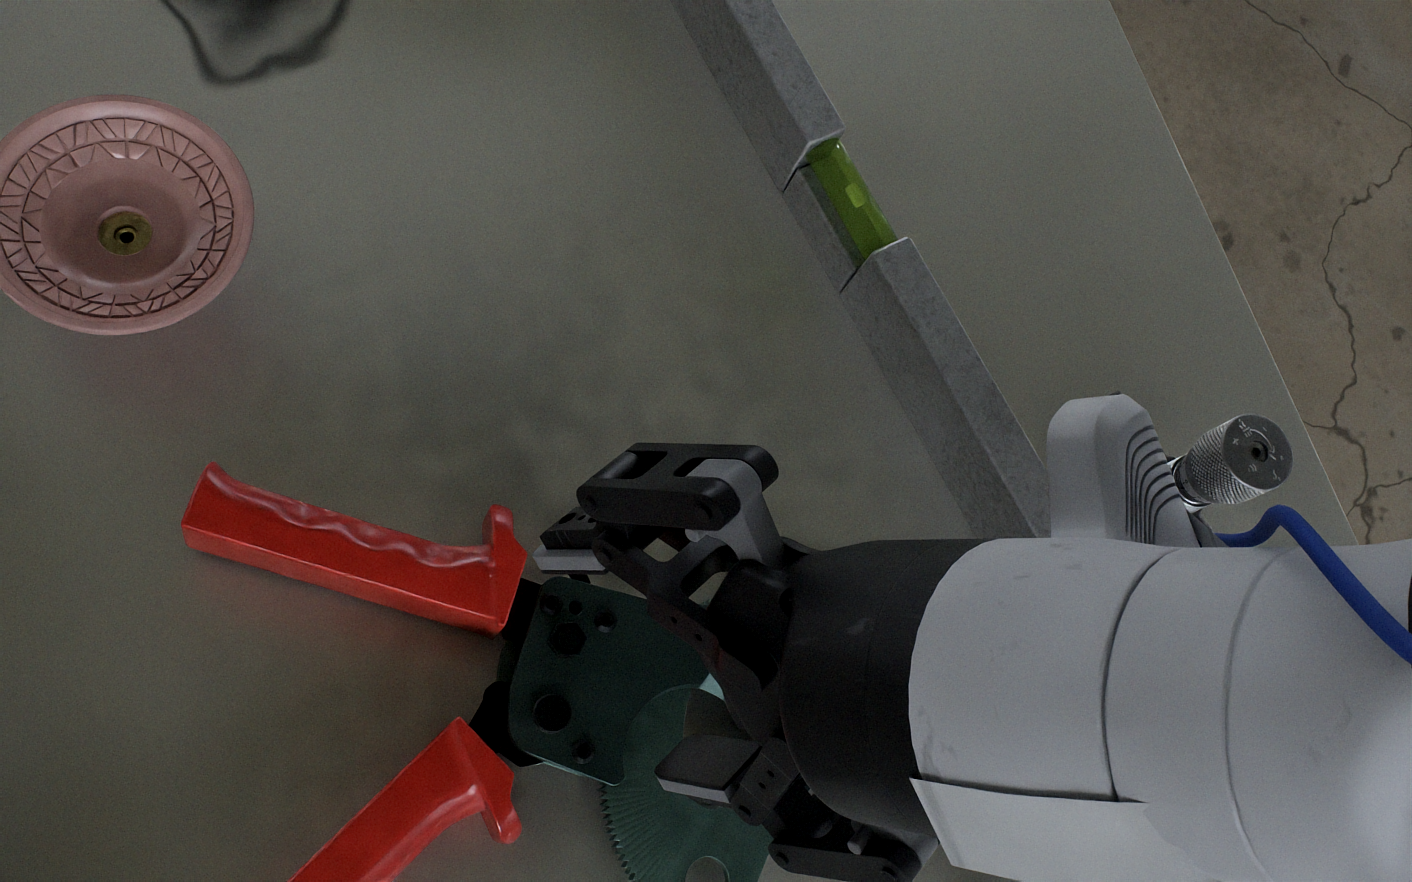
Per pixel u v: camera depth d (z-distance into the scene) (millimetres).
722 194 640
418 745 535
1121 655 272
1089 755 274
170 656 523
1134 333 673
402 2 629
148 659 521
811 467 610
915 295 592
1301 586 256
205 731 518
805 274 638
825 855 407
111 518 532
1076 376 658
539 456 582
